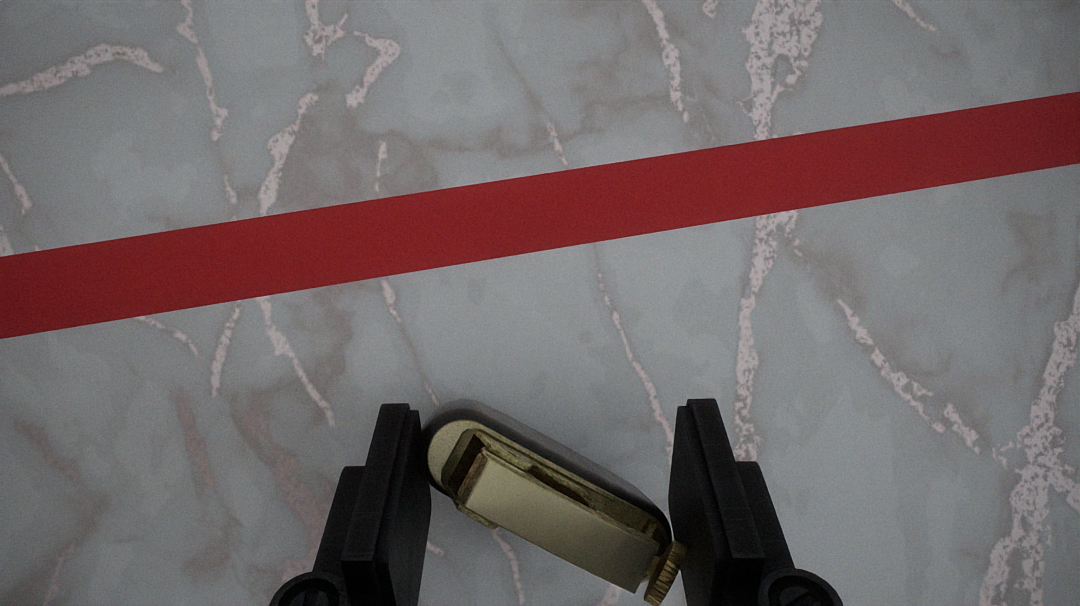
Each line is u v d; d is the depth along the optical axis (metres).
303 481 0.175
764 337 0.185
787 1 0.185
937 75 0.189
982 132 0.190
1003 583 0.191
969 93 0.190
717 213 0.184
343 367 0.175
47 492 0.169
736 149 0.184
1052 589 0.193
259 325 0.173
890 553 0.188
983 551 0.191
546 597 0.180
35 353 0.169
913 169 0.188
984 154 0.190
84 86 0.169
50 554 0.169
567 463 0.148
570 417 0.180
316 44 0.174
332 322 0.175
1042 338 0.192
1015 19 0.191
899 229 0.188
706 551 0.124
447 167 0.177
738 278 0.184
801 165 0.186
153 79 0.171
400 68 0.176
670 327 0.183
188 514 0.172
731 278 0.184
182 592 0.172
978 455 0.191
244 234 0.173
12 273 0.168
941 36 0.189
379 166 0.176
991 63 0.190
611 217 0.181
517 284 0.179
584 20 0.180
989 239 0.191
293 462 0.174
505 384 0.179
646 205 0.182
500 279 0.179
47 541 0.169
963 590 0.190
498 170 0.179
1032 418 0.192
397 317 0.176
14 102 0.168
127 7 0.170
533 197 0.179
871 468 0.188
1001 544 0.191
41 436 0.169
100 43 0.170
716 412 0.142
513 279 0.179
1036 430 0.192
